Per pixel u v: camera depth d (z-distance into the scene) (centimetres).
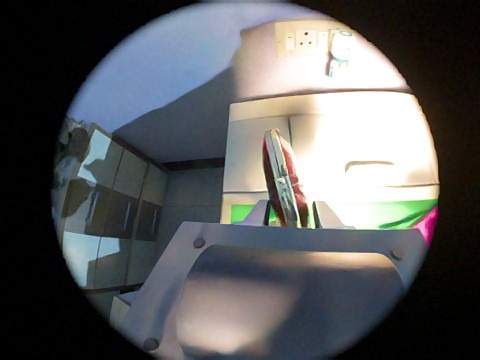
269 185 13.3
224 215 31.0
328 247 7.3
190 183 101.0
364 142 29.9
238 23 31.8
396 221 24.3
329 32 29.2
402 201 25.0
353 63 38.2
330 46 31.1
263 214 12.6
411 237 6.7
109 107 55.2
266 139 13.2
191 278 5.2
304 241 7.8
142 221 81.9
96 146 60.4
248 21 31.3
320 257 5.4
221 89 49.6
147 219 85.4
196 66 42.2
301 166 31.1
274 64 41.2
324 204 12.7
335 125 32.4
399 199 25.4
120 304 41.3
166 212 98.0
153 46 35.9
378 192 26.6
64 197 48.2
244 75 44.8
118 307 41.1
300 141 32.8
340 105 33.6
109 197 66.7
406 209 24.5
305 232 8.2
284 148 13.0
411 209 24.3
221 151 84.6
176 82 47.0
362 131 30.8
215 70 43.4
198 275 5.2
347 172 27.6
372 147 29.3
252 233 8.7
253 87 48.6
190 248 8.6
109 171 66.5
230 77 45.5
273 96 51.5
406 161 27.1
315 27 28.8
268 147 12.6
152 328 5.6
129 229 75.6
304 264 5.1
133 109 57.0
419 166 26.2
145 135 72.6
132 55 37.5
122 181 73.1
